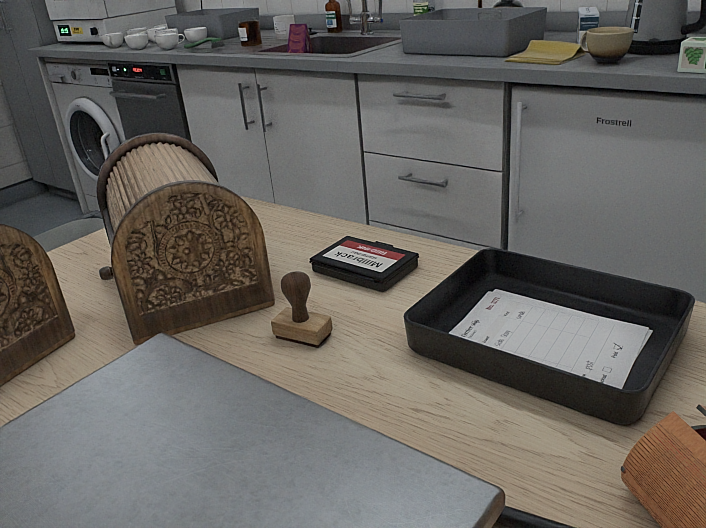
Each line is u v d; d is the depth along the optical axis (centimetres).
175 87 254.1
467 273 62.0
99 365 57.6
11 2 315.4
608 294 57.8
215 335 60.4
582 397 45.4
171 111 262.1
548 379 46.5
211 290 61.1
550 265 60.5
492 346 54.0
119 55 262.8
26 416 42.2
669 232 156.5
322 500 33.7
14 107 360.9
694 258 155.3
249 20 274.7
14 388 55.5
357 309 62.4
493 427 46.0
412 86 185.5
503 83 167.6
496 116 172.8
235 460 36.9
